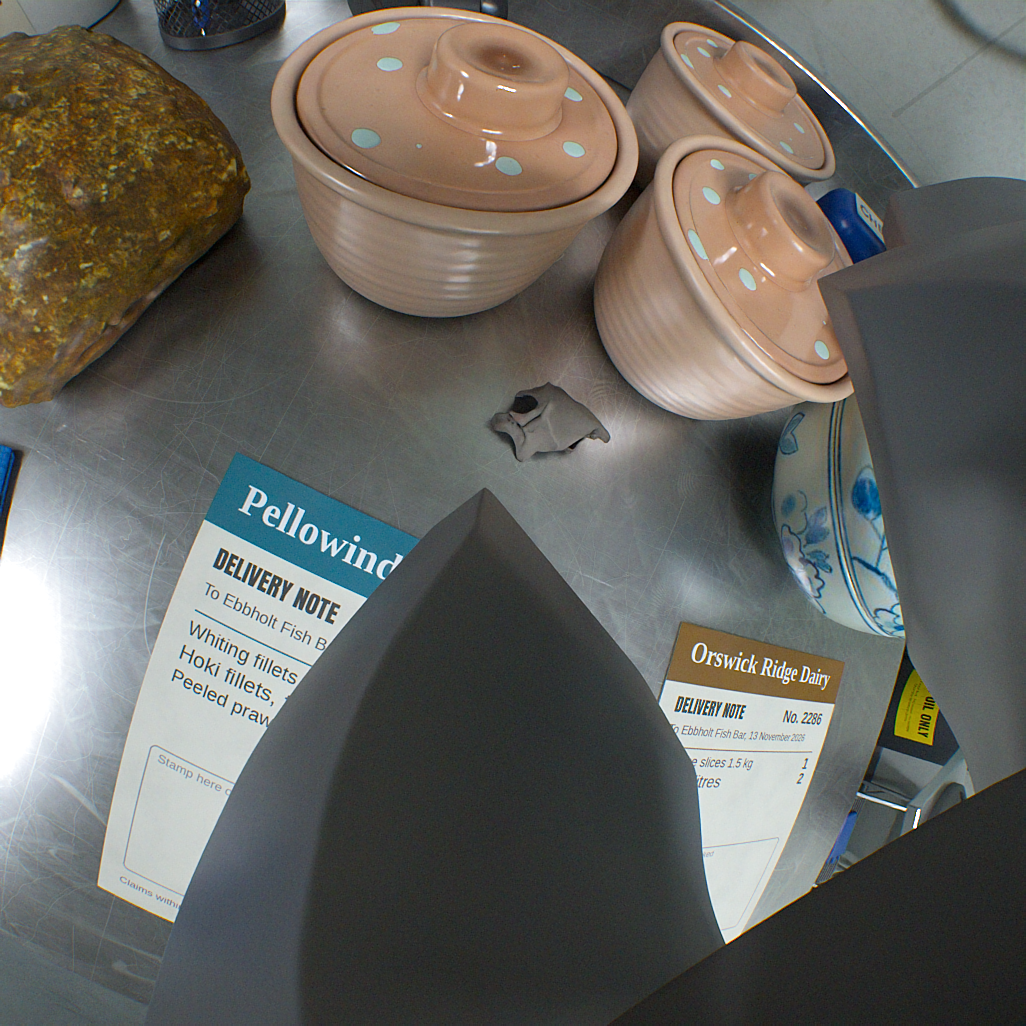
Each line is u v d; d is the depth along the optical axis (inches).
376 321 6.56
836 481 5.54
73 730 4.76
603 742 2.04
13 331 3.43
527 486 6.95
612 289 6.14
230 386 5.92
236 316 6.00
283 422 6.10
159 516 5.51
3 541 4.69
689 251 4.44
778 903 7.91
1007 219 2.44
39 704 4.62
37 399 4.48
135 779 4.93
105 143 3.14
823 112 6.66
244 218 6.10
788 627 8.22
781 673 8.04
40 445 5.00
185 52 5.83
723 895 7.38
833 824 8.53
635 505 7.42
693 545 7.68
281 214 6.27
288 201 6.32
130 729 5.02
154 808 4.95
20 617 4.68
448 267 4.67
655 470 7.58
